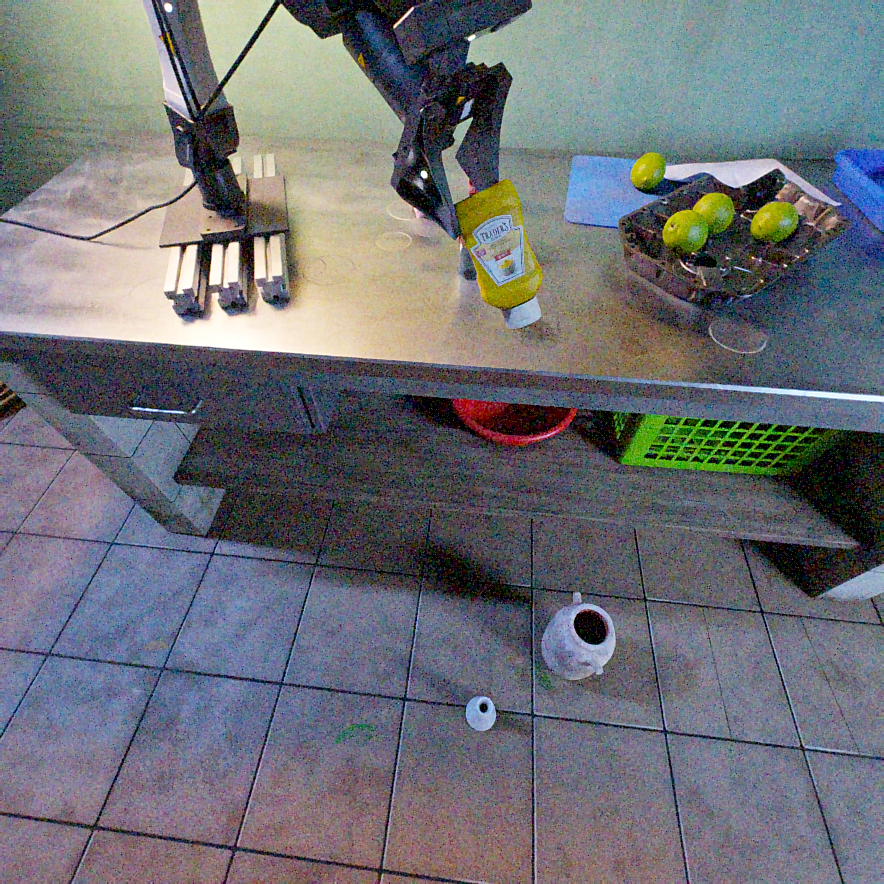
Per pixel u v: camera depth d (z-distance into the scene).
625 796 0.972
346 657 1.135
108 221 0.836
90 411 0.834
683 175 0.933
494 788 0.980
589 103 0.964
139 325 0.661
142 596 1.227
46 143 1.152
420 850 0.921
